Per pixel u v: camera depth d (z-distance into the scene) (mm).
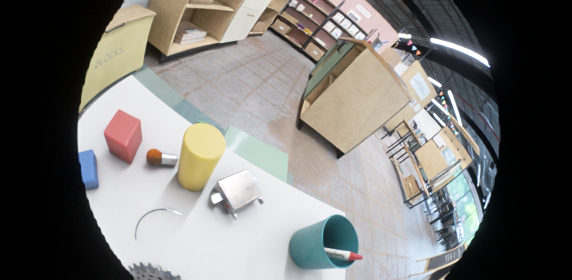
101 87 382
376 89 1091
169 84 828
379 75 1025
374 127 1274
